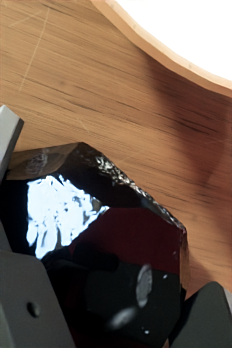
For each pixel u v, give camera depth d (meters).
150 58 0.154
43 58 0.144
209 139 0.169
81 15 0.144
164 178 0.168
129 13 0.094
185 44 0.106
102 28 0.147
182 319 0.156
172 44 0.101
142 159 0.163
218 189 0.176
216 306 0.148
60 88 0.148
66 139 0.153
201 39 0.114
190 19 0.120
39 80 0.146
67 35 0.144
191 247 0.179
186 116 0.164
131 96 0.156
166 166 0.167
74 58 0.147
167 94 0.159
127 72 0.153
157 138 0.163
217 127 0.168
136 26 0.095
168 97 0.160
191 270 0.182
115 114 0.156
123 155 0.161
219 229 0.181
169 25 0.108
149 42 0.096
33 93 0.146
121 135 0.159
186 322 0.153
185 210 0.174
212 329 0.143
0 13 0.137
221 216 0.179
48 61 0.145
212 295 0.152
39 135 0.150
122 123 0.158
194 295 0.159
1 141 0.116
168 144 0.165
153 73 0.156
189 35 0.111
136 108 0.158
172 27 0.109
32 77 0.145
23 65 0.143
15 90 0.144
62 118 0.151
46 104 0.148
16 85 0.144
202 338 0.143
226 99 0.166
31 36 0.141
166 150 0.165
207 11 0.129
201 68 0.102
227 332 0.138
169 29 0.107
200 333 0.145
